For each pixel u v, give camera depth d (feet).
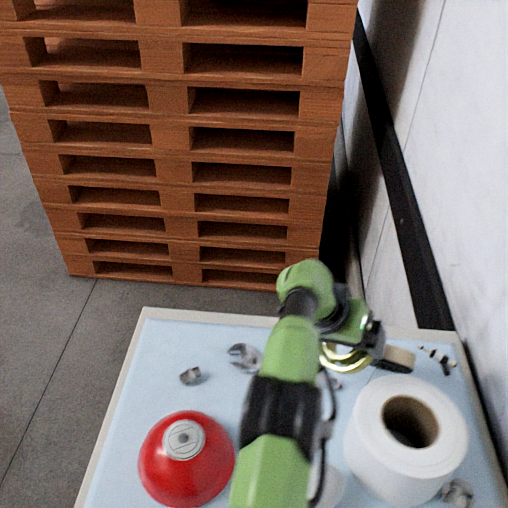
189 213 6.270
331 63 4.743
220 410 2.524
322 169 5.597
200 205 6.381
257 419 1.132
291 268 1.795
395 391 2.220
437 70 3.918
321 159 5.506
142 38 4.767
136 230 6.717
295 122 5.236
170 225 6.484
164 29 4.689
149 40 4.773
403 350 2.474
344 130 9.688
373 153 6.419
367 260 6.301
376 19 6.926
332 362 2.205
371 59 6.854
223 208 6.329
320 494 1.119
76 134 5.934
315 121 5.205
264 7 5.467
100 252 7.064
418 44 4.557
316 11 4.432
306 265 1.740
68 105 5.486
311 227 6.235
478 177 2.951
